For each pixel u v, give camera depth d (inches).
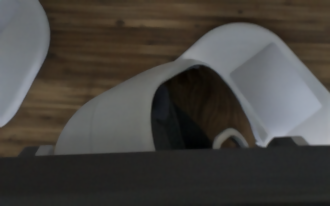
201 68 9.61
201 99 9.15
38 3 12.78
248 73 12.30
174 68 9.24
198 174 6.24
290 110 12.23
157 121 8.47
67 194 6.03
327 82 12.39
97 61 12.82
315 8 12.41
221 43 12.36
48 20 12.91
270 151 6.62
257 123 12.12
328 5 12.38
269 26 12.49
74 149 8.77
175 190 5.97
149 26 12.72
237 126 9.50
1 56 12.78
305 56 12.43
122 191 6.02
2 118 12.80
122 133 8.45
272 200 5.87
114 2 12.78
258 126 12.09
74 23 12.86
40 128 12.94
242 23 12.38
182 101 8.86
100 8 12.81
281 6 12.47
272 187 5.92
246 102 12.32
